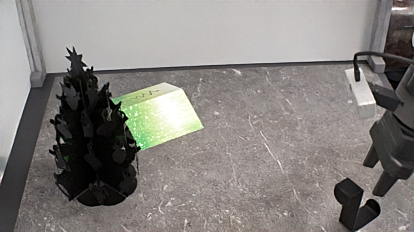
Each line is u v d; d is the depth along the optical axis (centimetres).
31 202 98.9
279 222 94.5
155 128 113.0
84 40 127.9
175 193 100.5
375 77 129.0
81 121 89.5
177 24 126.7
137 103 115.6
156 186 102.0
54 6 121.7
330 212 96.0
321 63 134.5
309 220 94.7
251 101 122.1
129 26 126.3
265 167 105.5
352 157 107.1
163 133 112.7
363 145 109.8
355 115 117.6
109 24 125.6
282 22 127.7
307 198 98.8
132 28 126.7
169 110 115.8
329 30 129.6
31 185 102.4
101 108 88.7
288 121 116.3
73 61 86.4
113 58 131.6
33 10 121.7
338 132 113.2
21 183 103.2
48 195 100.3
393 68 253.6
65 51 129.5
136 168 105.8
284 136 112.5
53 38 127.0
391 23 236.1
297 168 105.1
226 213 96.5
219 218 95.6
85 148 96.3
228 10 125.0
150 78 129.9
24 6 118.0
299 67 132.6
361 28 129.6
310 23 128.2
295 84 127.0
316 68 132.2
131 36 128.0
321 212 96.1
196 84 127.6
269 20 127.2
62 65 132.0
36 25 124.2
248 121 116.6
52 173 105.0
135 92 124.9
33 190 101.4
